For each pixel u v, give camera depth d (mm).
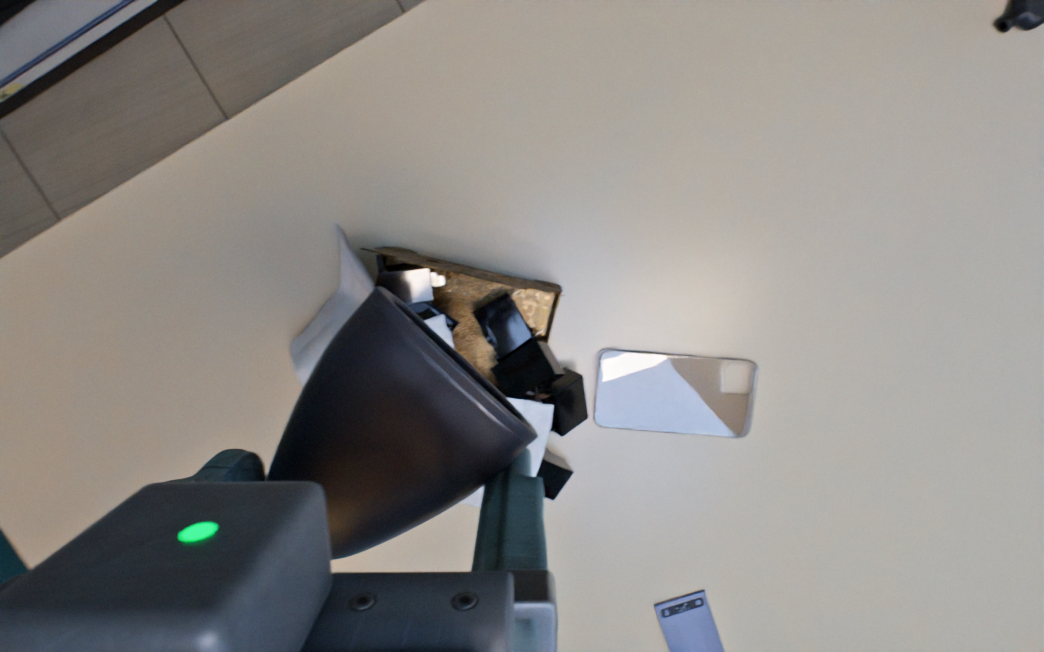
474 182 531
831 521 573
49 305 552
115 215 539
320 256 542
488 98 520
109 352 558
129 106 1264
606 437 563
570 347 551
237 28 1238
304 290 547
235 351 556
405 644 89
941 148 521
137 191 536
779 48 511
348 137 527
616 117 521
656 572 583
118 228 541
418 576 105
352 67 518
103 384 562
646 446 564
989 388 552
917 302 541
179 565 74
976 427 557
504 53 515
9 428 570
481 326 491
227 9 1233
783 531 575
